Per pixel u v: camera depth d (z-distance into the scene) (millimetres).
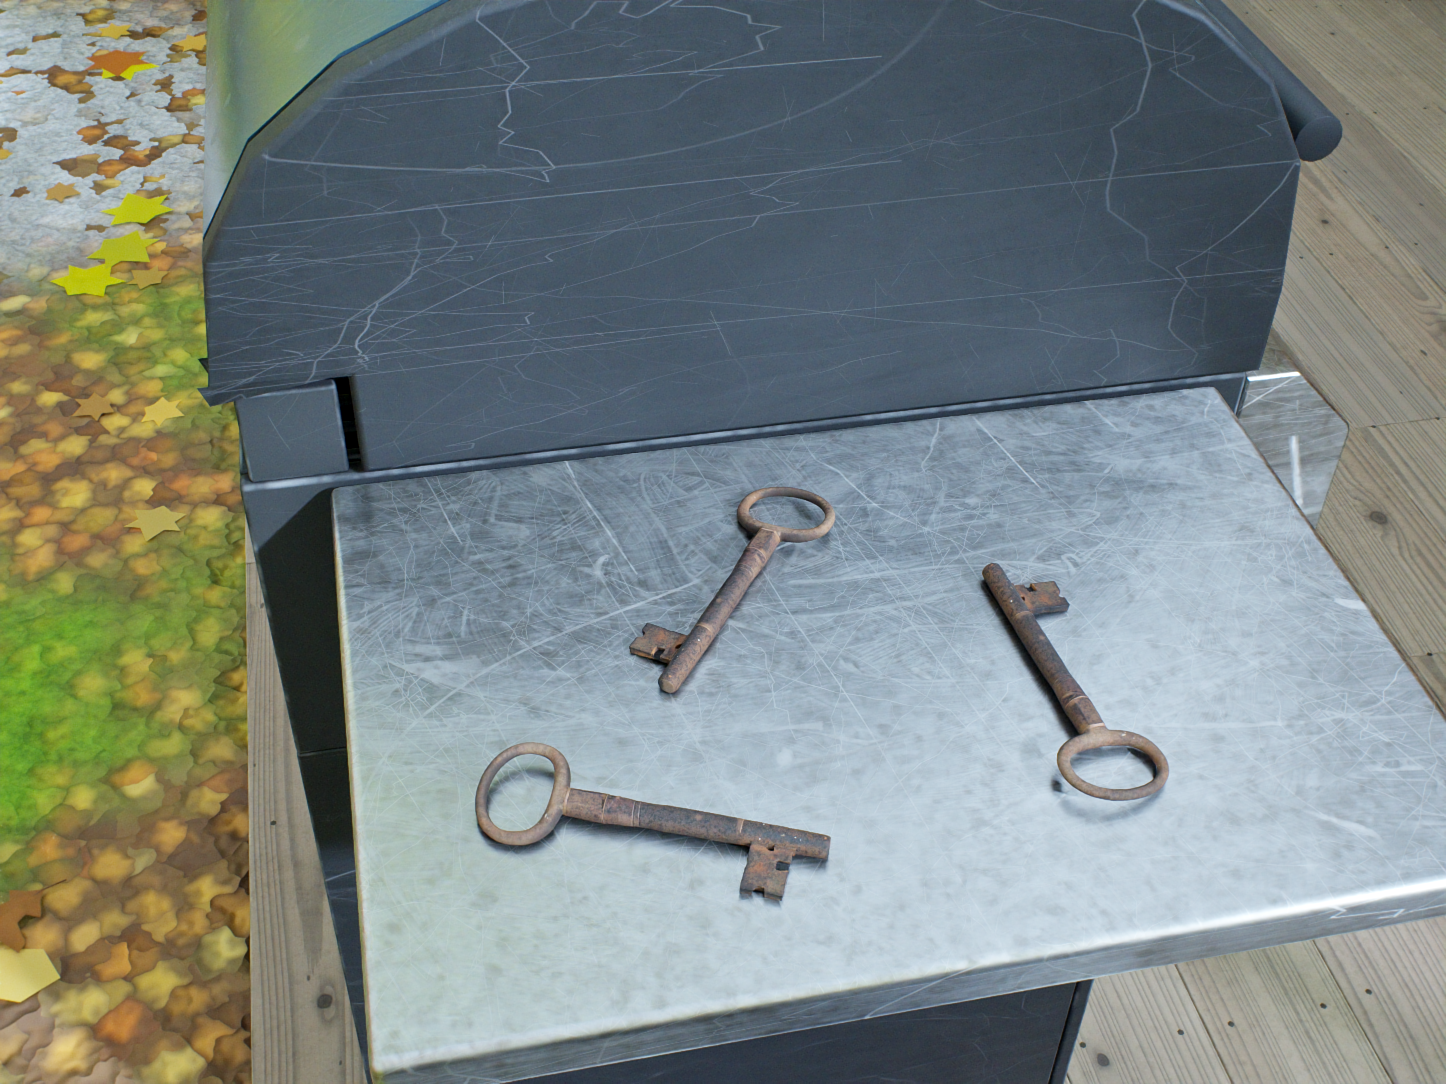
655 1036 589
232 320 721
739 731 682
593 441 804
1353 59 3106
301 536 810
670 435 812
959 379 827
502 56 668
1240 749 681
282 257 706
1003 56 715
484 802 643
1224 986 1634
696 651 703
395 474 798
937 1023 1226
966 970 605
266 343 732
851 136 725
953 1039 1246
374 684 696
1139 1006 1615
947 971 603
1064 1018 1260
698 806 653
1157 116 751
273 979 1615
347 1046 1565
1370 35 3182
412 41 659
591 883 625
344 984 1613
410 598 733
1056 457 815
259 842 1735
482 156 695
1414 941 1678
